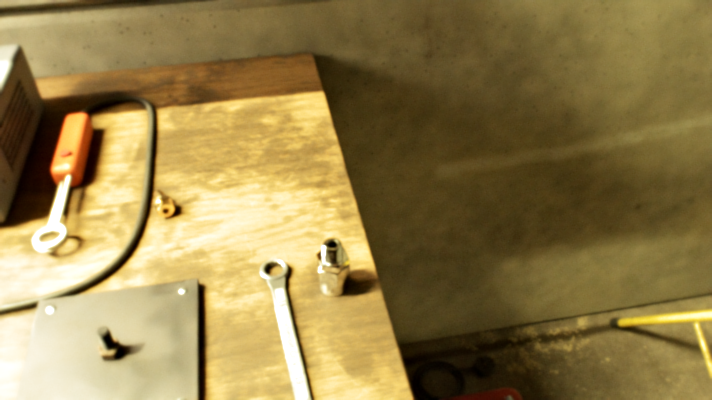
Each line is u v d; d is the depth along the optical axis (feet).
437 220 4.550
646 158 4.546
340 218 2.423
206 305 2.097
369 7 3.375
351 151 3.989
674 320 4.735
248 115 2.975
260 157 2.723
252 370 1.904
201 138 2.833
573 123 4.193
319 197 2.519
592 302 5.622
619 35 3.802
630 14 3.720
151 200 2.507
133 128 2.895
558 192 4.602
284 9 3.292
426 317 5.292
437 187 4.337
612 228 4.994
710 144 4.579
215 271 2.214
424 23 3.500
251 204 2.487
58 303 2.063
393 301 5.066
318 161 2.700
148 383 1.833
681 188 4.837
